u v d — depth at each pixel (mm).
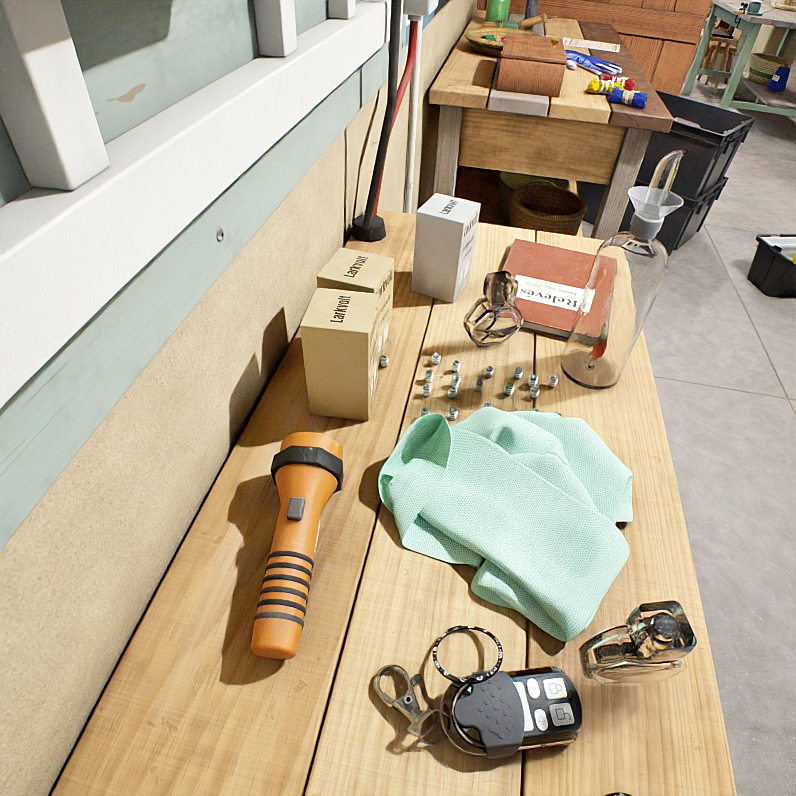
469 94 1286
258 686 356
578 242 831
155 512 392
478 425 490
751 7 3243
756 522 1339
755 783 924
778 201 2871
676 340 1886
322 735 337
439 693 358
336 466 438
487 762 329
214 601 397
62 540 294
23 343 187
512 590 400
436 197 658
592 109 1253
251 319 512
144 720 337
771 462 1488
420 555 433
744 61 3388
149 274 304
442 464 468
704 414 1618
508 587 401
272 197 460
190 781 314
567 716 334
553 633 384
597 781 323
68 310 206
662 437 539
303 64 398
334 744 333
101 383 278
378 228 793
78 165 208
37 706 290
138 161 234
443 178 1471
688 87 4392
